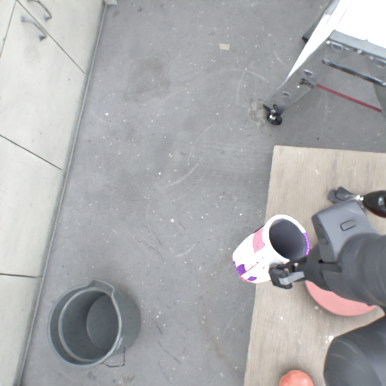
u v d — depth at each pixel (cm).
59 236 216.2
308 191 120.7
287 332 113.0
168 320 194.2
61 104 200.4
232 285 191.8
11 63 165.1
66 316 184.2
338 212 55.8
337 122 199.3
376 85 137.1
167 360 190.1
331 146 197.2
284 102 187.3
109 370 194.6
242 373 182.0
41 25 180.2
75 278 208.9
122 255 206.5
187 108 217.9
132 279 202.5
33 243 190.6
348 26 128.6
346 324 110.4
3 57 160.6
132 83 228.6
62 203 220.3
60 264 212.4
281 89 176.9
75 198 219.4
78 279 208.4
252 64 215.9
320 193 119.8
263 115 208.0
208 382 184.1
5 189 169.2
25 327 191.3
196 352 188.2
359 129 196.3
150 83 226.1
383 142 192.5
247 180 202.0
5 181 168.7
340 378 43.6
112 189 216.1
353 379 42.4
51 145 196.1
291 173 123.0
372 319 109.4
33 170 185.2
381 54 122.4
